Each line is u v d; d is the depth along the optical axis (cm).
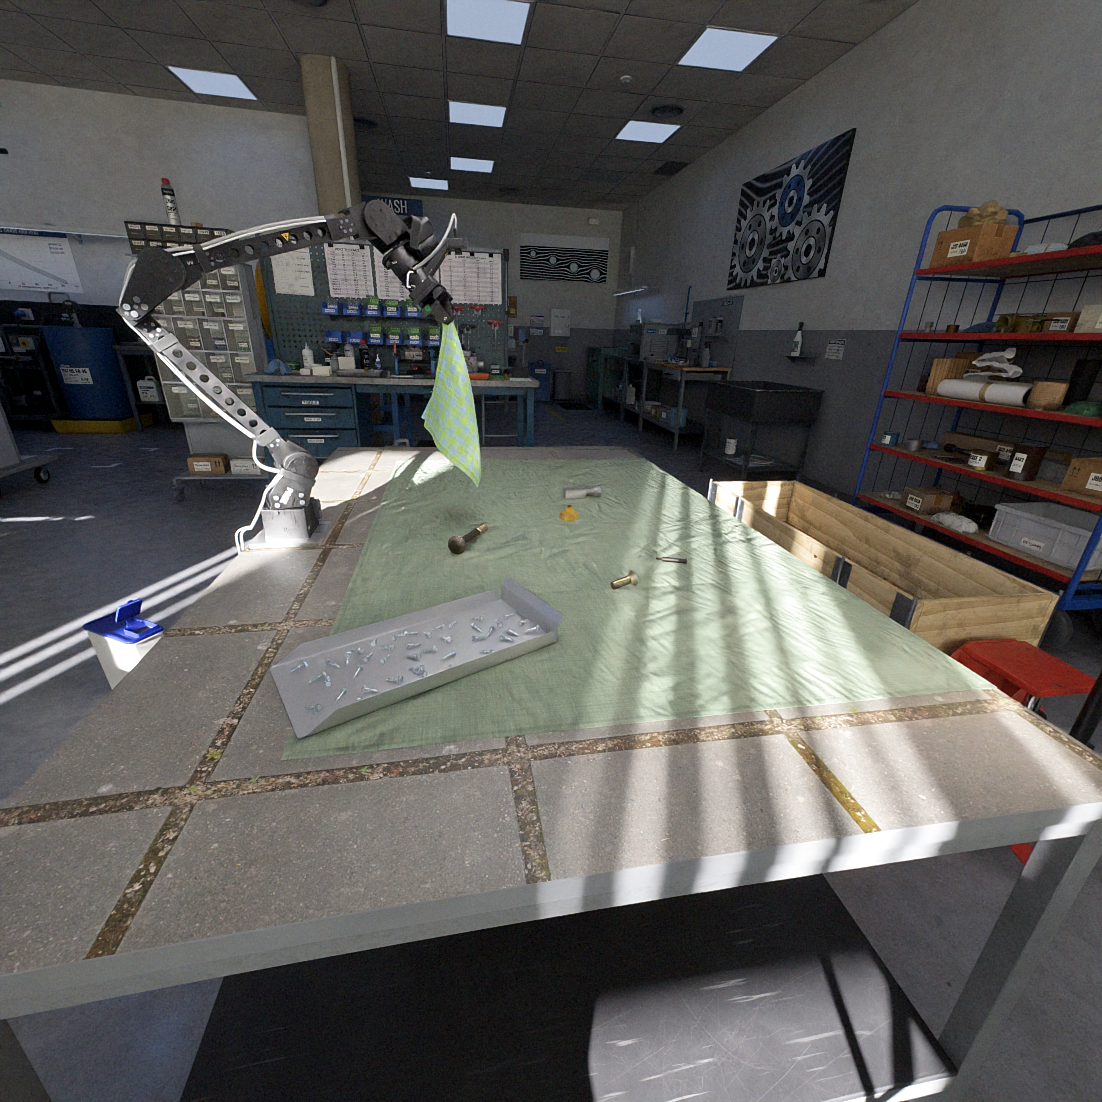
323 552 111.7
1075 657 226.8
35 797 53.5
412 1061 77.5
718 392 467.4
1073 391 242.0
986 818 54.9
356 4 367.5
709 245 628.1
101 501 373.5
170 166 563.4
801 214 458.4
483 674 73.8
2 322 590.0
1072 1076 98.0
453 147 641.3
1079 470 217.9
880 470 384.8
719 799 55.4
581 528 130.2
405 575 102.4
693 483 472.7
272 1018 81.8
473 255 384.8
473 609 90.5
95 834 49.8
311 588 96.4
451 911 45.8
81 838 49.4
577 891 47.9
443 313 114.6
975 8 311.0
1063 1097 95.3
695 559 114.4
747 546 122.5
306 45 423.8
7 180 547.8
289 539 115.0
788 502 248.6
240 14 386.9
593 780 57.1
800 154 462.7
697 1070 77.7
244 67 465.7
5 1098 47.0
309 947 45.7
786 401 415.1
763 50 405.5
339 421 349.9
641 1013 83.6
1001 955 71.9
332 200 474.2
